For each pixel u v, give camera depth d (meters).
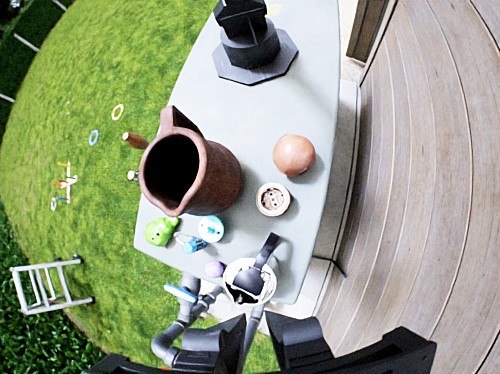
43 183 1.738
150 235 0.386
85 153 1.476
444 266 0.205
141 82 1.430
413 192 0.388
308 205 0.370
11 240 1.761
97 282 1.296
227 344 0.084
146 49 1.547
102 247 1.313
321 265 0.997
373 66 0.789
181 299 0.634
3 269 1.122
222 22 0.312
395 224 0.451
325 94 0.390
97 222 1.339
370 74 0.844
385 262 0.443
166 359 0.399
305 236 0.363
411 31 0.354
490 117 0.132
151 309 1.140
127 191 1.303
